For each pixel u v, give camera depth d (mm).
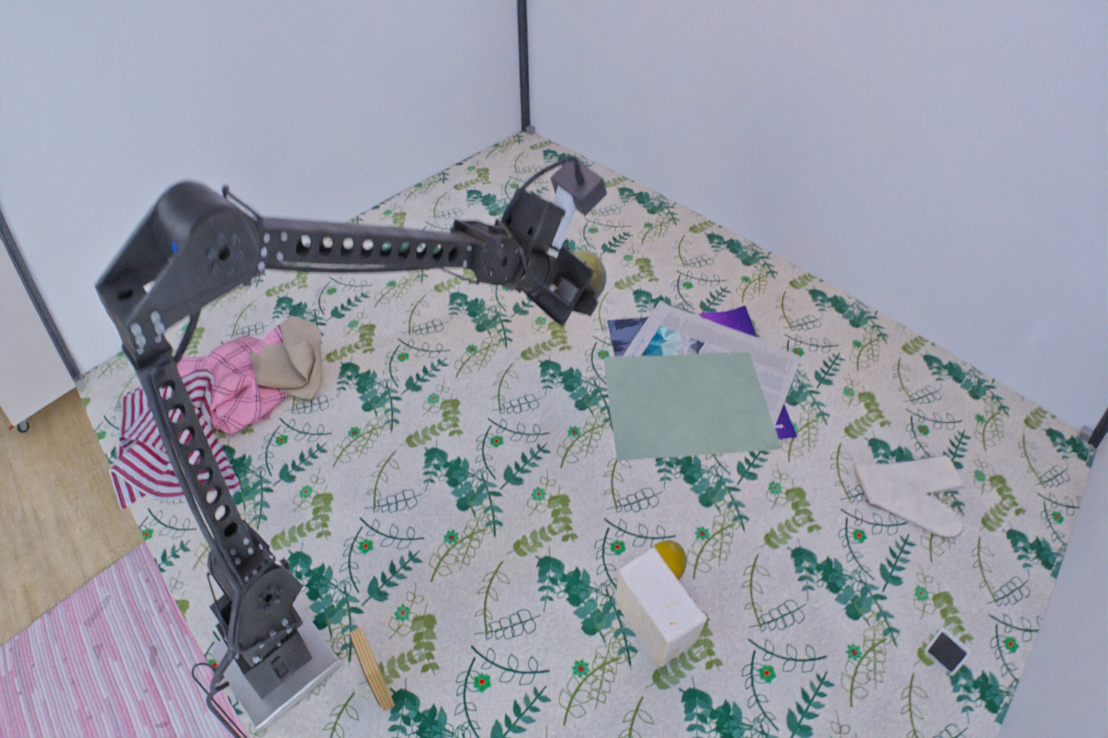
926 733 759
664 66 1463
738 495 1036
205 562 963
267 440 1132
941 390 1174
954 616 868
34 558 1943
